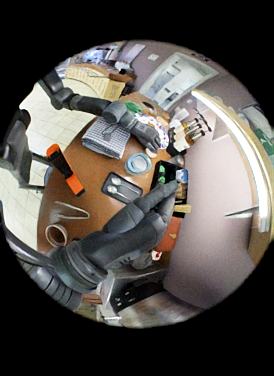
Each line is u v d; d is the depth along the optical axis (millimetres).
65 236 166
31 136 466
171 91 1877
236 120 81
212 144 346
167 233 284
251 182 111
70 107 170
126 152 381
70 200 231
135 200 91
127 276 180
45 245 123
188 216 361
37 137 566
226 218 191
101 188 288
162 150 522
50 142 743
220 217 219
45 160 410
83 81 922
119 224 72
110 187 310
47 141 707
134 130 268
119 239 64
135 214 80
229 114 100
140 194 373
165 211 92
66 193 227
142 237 70
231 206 191
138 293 120
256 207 54
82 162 274
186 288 132
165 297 91
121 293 120
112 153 300
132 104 474
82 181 265
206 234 240
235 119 84
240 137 88
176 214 396
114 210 307
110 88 936
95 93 1254
